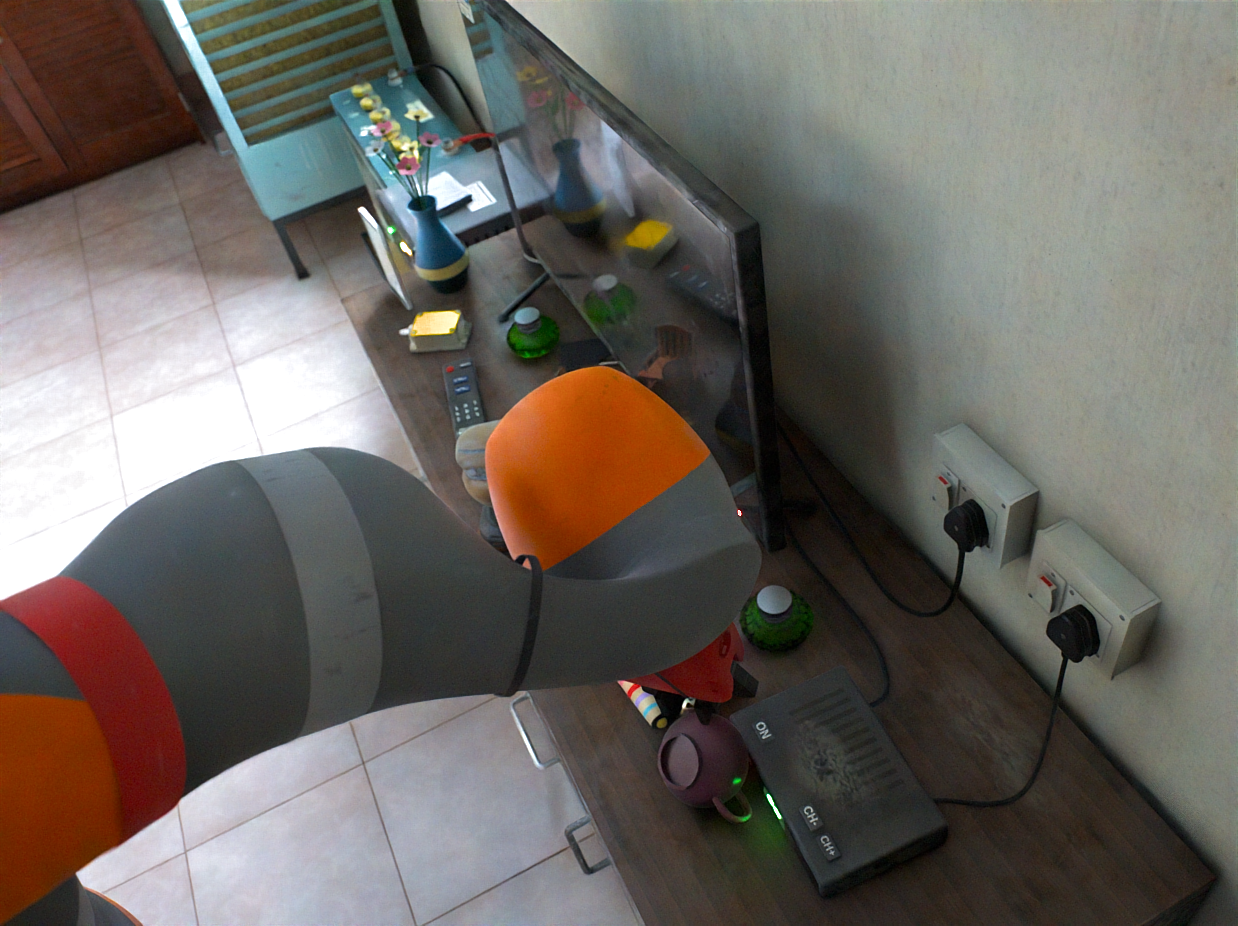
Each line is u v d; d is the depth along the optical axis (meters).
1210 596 0.767
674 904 0.961
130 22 3.094
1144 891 0.903
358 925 1.554
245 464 0.475
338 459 0.489
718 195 0.875
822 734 1.009
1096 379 0.780
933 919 0.915
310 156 2.580
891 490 1.204
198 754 0.414
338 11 2.401
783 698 1.043
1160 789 0.948
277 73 2.442
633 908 1.213
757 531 1.142
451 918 1.539
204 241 2.994
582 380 0.578
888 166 0.914
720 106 1.178
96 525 2.248
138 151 3.379
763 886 0.959
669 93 1.298
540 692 1.140
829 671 1.056
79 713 0.369
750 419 1.000
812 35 0.935
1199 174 0.612
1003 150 0.764
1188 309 0.666
